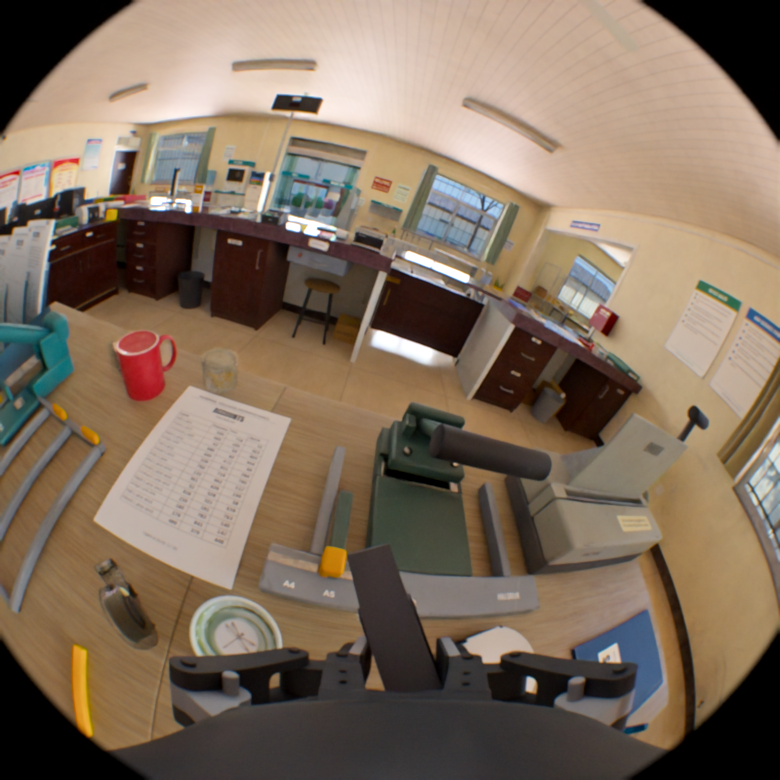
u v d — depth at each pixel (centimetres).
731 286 99.6
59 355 25.9
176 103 230.5
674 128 52.4
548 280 534.9
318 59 149.4
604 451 34.0
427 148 427.1
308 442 43.9
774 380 52.9
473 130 265.2
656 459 35.7
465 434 23.5
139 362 31.8
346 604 23.5
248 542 27.6
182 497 27.7
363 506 37.9
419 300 240.7
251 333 199.3
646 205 185.7
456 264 544.8
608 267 538.5
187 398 40.2
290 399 50.3
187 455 32.6
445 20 66.2
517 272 550.5
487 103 178.2
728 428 100.6
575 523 32.4
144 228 147.1
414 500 38.1
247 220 150.5
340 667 5.6
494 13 44.9
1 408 13.9
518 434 213.9
